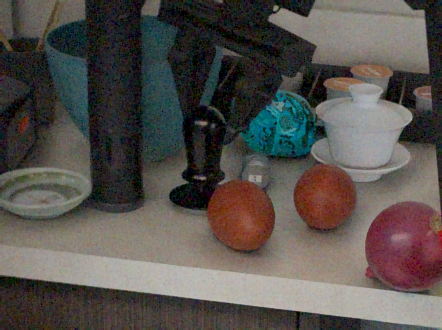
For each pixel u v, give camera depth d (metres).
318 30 1.426
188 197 1.095
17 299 1.069
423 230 0.931
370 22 1.412
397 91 1.422
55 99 1.370
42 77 1.263
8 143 1.128
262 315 1.037
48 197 1.090
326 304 0.990
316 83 1.368
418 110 1.285
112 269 1.007
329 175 1.048
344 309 0.990
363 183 1.187
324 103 1.203
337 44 1.430
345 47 1.430
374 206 1.135
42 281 1.057
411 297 0.975
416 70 1.429
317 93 1.391
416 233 0.929
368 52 1.428
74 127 1.288
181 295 1.008
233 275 0.992
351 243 1.055
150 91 1.121
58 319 1.072
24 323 1.079
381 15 1.409
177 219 1.082
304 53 1.026
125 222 1.069
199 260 1.007
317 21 1.421
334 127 1.151
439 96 0.693
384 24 1.410
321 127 1.309
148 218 1.080
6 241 1.020
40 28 1.479
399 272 0.936
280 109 1.208
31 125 1.208
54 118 1.305
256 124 1.219
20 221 1.059
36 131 1.226
